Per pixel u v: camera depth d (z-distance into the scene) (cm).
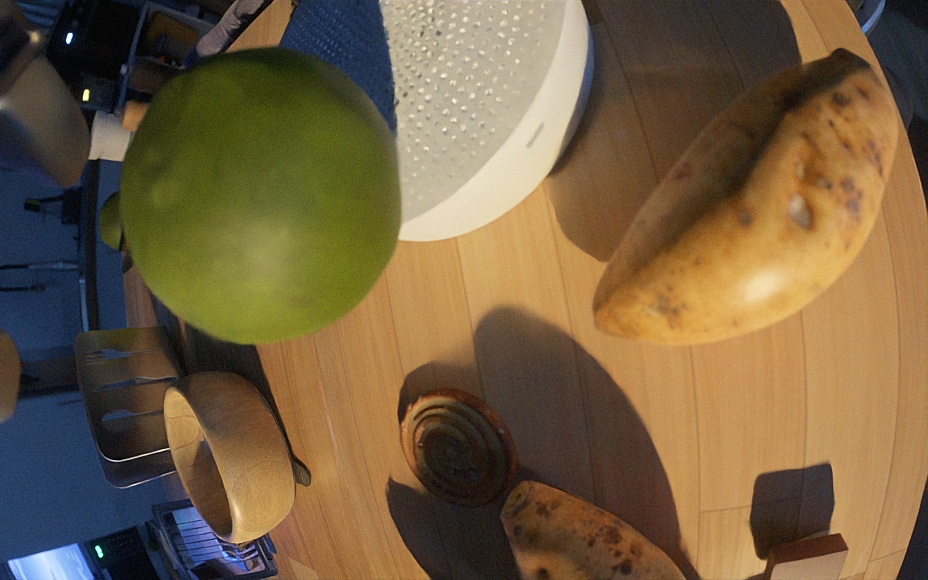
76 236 108.8
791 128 5.9
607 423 12.3
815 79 5.8
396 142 11.2
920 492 5.9
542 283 13.4
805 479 8.7
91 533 61.4
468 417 14.2
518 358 13.9
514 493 11.6
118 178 99.3
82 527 59.4
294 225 5.7
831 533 7.8
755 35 9.4
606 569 8.5
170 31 132.0
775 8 8.8
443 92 10.4
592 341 12.6
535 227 13.5
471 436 14.2
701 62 10.4
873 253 7.9
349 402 18.3
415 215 10.9
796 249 5.8
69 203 96.7
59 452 62.6
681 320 7.8
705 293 7.1
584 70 11.0
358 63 12.1
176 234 5.0
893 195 7.4
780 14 8.8
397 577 17.5
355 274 7.2
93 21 87.7
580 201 12.7
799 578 7.1
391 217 7.9
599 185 12.4
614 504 12.1
